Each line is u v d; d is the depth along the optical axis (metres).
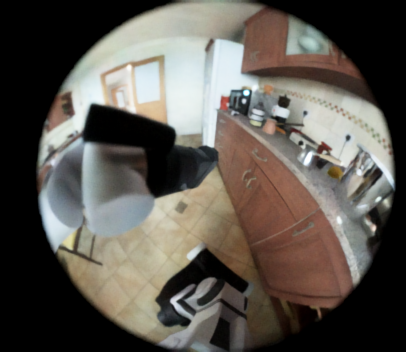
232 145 0.895
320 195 0.213
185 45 0.960
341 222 0.137
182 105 2.036
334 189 0.221
